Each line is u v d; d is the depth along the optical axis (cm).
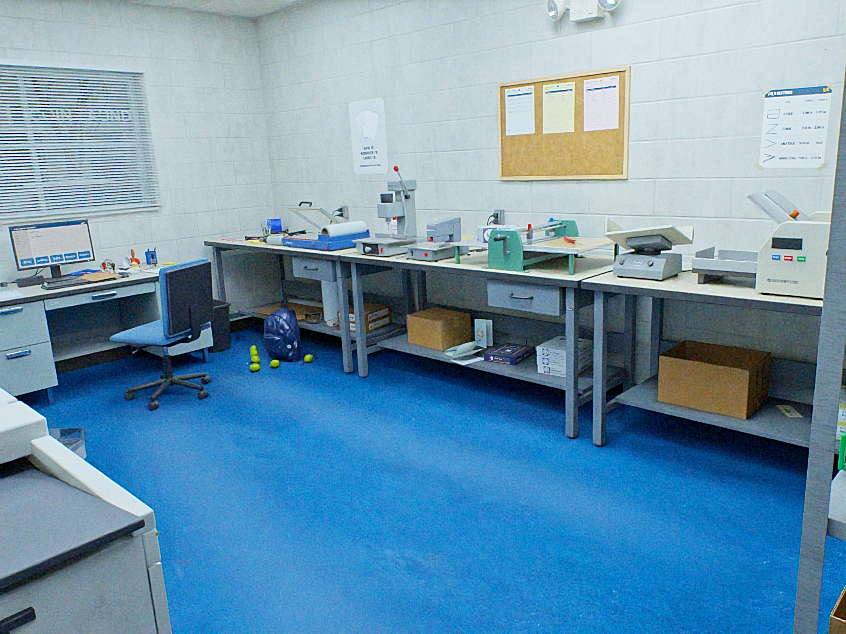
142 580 97.7
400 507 291.2
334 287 528.0
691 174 353.4
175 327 412.9
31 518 98.0
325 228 469.7
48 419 415.2
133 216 532.7
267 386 456.6
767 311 340.8
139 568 97.1
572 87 389.3
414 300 518.3
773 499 284.0
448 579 240.5
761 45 319.1
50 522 95.0
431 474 319.8
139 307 502.1
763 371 321.4
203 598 236.7
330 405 415.7
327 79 537.2
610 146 380.3
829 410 105.3
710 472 309.4
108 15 501.1
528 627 214.6
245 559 258.6
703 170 348.8
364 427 379.3
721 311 356.8
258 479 323.2
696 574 237.1
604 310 323.6
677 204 361.7
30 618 86.0
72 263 476.6
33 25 467.3
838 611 122.4
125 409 425.9
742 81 327.8
